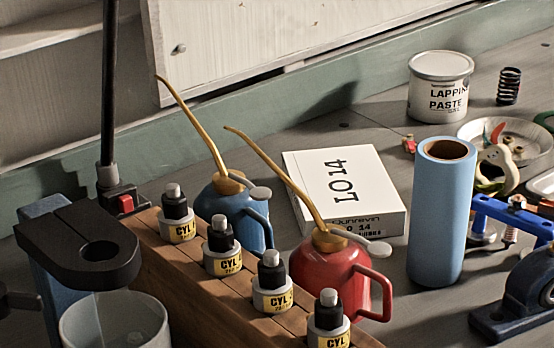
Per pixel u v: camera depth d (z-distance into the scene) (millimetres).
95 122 1344
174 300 1047
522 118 1460
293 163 1294
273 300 924
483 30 1620
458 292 1124
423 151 1038
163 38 1206
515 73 1584
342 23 1383
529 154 1350
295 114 1450
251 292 966
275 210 1276
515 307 1057
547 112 1469
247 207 1133
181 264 1007
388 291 1015
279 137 1435
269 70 1340
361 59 1475
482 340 1055
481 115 1471
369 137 1426
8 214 1226
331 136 1432
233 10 1250
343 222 1193
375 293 1127
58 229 838
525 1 1648
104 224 842
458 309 1099
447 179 1027
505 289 1065
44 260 817
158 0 1172
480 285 1133
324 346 877
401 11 1445
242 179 1110
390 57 1513
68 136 1329
